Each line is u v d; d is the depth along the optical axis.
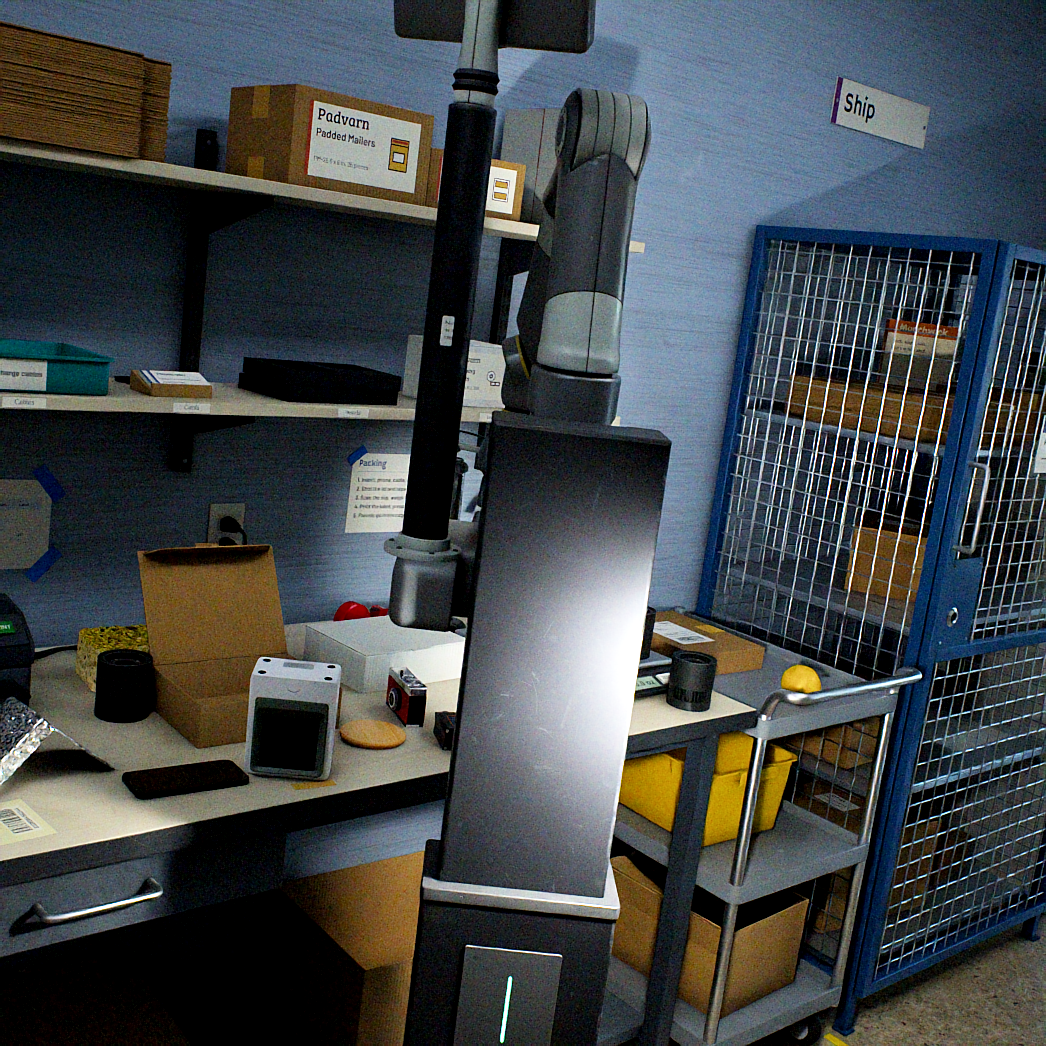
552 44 1.336
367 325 2.378
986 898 3.339
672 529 3.074
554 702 1.374
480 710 1.375
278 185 1.893
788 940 2.710
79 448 2.073
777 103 2.970
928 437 2.744
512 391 1.761
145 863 1.533
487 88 1.310
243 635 1.977
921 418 2.680
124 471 2.133
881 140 3.256
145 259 2.073
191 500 2.225
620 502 1.332
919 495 3.667
